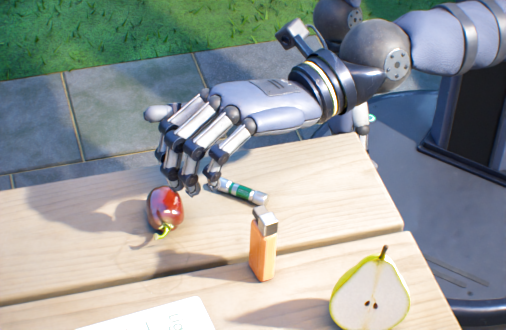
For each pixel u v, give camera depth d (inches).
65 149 87.62
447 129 71.71
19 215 41.39
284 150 44.70
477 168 72.12
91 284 39.21
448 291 64.61
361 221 41.91
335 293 36.50
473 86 68.50
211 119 38.68
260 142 89.22
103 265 39.74
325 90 39.89
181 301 38.53
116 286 39.05
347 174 43.81
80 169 85.98
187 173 38.41
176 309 38.26
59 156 86.99
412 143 74.22
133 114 91.04
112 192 42.52
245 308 38.53
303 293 39.15
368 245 40.99
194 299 38.63
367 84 40.39
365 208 42.44
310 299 38.95
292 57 97.64
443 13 42.51
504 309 63.97
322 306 38.74
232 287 39.22
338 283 36.51
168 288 39.06
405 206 69.74
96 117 90.58
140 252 40.28
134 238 40.78
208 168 38.09
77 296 38.60
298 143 45.05
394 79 41.05
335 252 40.67
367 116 64.77
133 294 38.78
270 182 43.29
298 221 41.78
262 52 98.00
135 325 37.65
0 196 42.09
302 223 41.71
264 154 44.47
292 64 96.89
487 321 64.17
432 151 73.28
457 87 69.17
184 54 97.31
